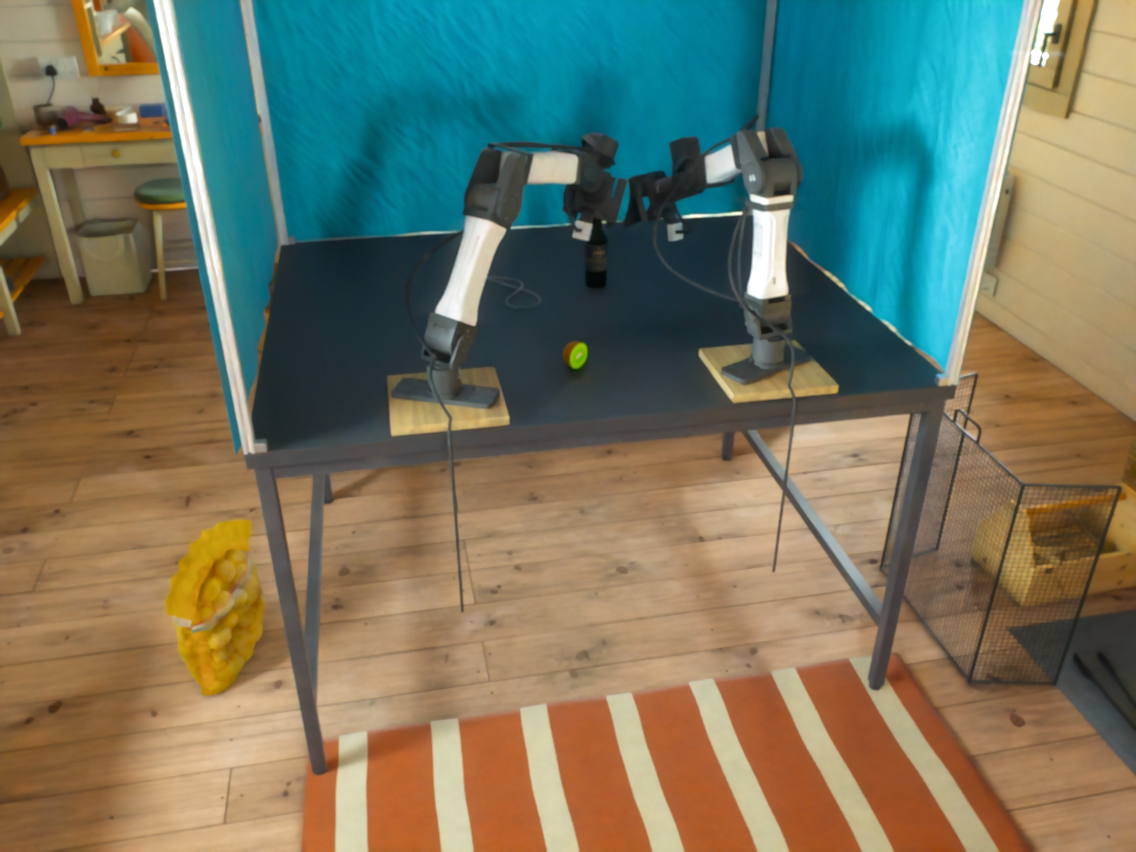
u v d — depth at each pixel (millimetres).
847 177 2346
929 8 1924
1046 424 3524
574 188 2149
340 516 3028
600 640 2541
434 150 2660
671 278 2460
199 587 2293
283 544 1841
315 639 2230
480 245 1790
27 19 4250
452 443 1793
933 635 2543
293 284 2427
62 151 4178
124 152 4229
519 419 1831
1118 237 3532
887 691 2370
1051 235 3882
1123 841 2015
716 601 2675
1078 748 2227
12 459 3323
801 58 2533
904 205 2092
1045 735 2261
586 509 3060
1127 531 2712
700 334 2164
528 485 3180
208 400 3691
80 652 2503
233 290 1838
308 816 2059
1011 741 2245
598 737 2248
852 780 2143
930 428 2006
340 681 2413
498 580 2755
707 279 2453
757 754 2206
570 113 2680
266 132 2533
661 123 2750
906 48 2028
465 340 1810
